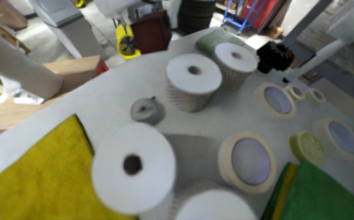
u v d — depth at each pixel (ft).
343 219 0.345
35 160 0.491
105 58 4.926
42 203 0.416
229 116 0.703
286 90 0.813
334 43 0.537
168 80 0.530
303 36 0.954
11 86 0.917
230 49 0.687
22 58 0.868
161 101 0.722
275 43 0.779
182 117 0.681
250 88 0.831
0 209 0.386
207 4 4.067
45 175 0.469
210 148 0.607
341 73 0.773
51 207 0.414
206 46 0.930
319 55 0.611
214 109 0.719
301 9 5.717
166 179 0.340
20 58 0.851
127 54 4.694
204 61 0.602
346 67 0.753
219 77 0.552
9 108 1.087
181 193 0.434
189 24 4.968
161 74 0.828
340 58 0.820
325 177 0.426
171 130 0.642
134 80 0.791
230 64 0.610
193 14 4.424
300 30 0.829
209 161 0.576
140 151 0.374
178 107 0.674
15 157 0.499
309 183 0.410
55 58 4.986
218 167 0.563
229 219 0.293
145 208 0.298
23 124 0.588
